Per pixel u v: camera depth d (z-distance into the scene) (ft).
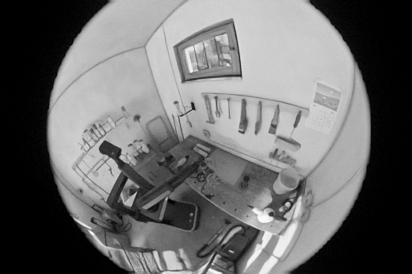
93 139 2.305
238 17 0.942
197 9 1.092
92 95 1.973
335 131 0.795
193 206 3.783
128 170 1.789
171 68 3.048
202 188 2.706
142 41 2.521
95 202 1.905
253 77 1.668
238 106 2.333
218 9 0.947
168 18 1.560
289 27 0.556
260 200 2.015
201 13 1.163
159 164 3.454
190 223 3.054
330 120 0.849
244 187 2.304
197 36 1.821
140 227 2.923
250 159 3.133
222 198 2.343
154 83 4.539
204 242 2.589
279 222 1.224
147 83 4.220
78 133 1.574
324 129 1.026
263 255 0.763
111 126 3.236
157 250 1.841
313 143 1.346
